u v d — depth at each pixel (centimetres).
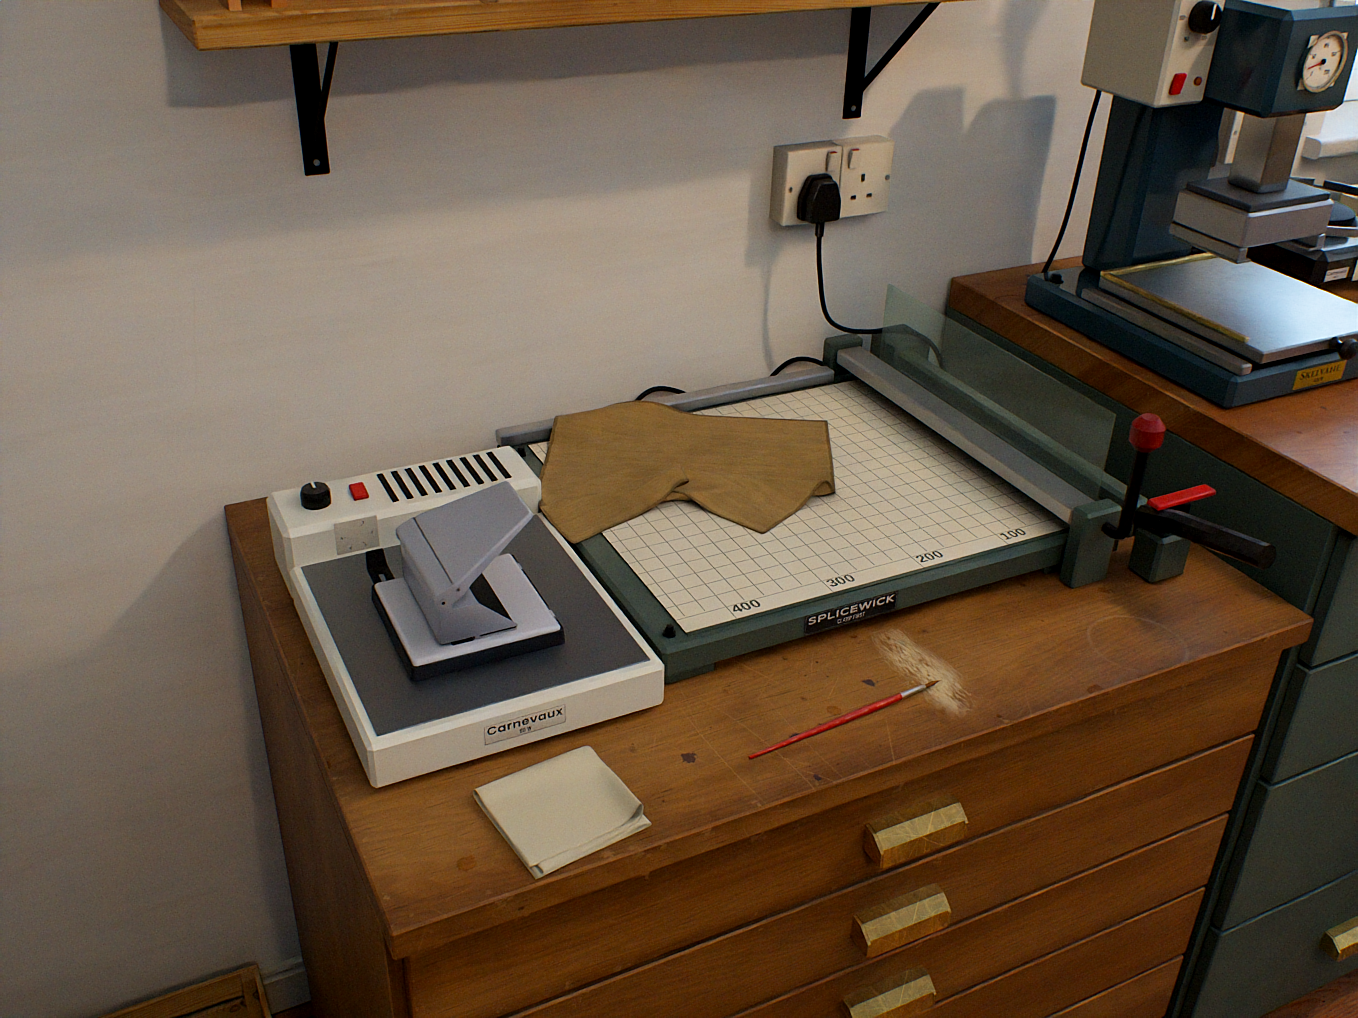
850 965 119.6
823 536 126.6
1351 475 124.1
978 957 128.4
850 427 147.1
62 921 154.8
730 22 139.6
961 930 124.6
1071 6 158.6
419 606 110.7
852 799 105.1
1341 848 154.5
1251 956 157.3
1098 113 168.4
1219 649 119.7
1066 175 170.9
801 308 161.6
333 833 107.9
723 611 115.2
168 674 145.8
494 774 102.9
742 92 144.1
